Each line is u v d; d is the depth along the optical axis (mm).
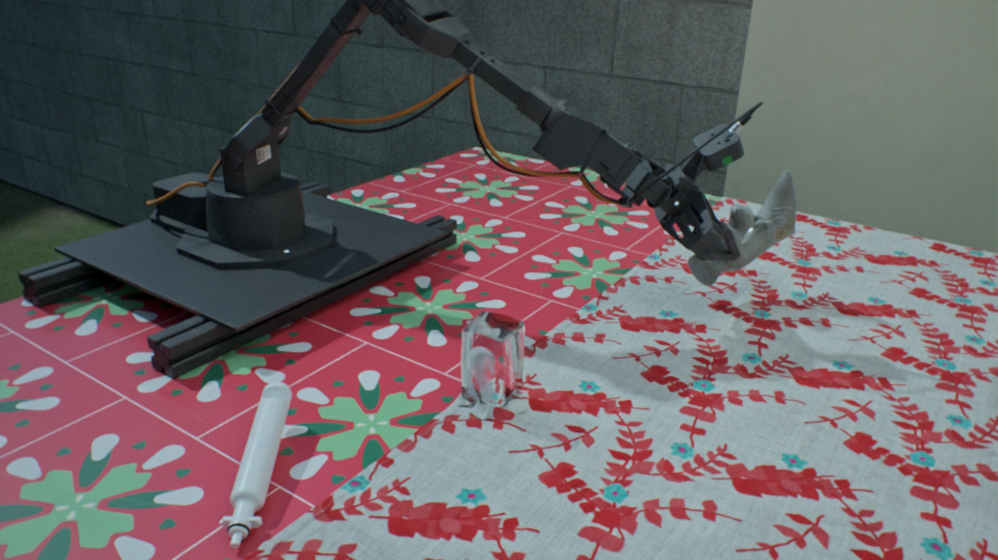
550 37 2056
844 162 1744
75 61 3401
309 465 688
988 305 1050
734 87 1828
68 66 3447
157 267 965
